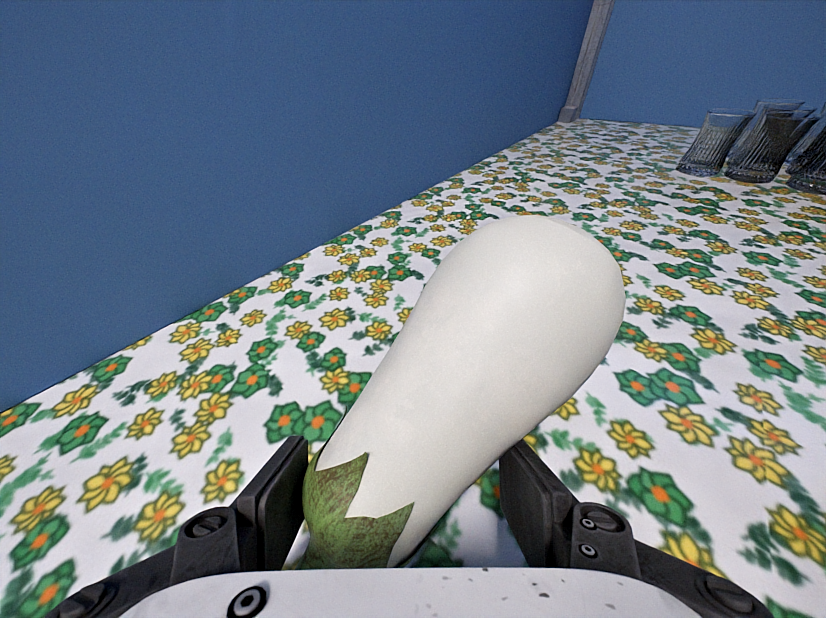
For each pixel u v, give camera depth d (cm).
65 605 5.6
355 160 36.3
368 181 39.4
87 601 5.8
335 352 24.2
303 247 35.7
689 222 37.6
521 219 11.3
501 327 9.2
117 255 22.7
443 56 40.6
